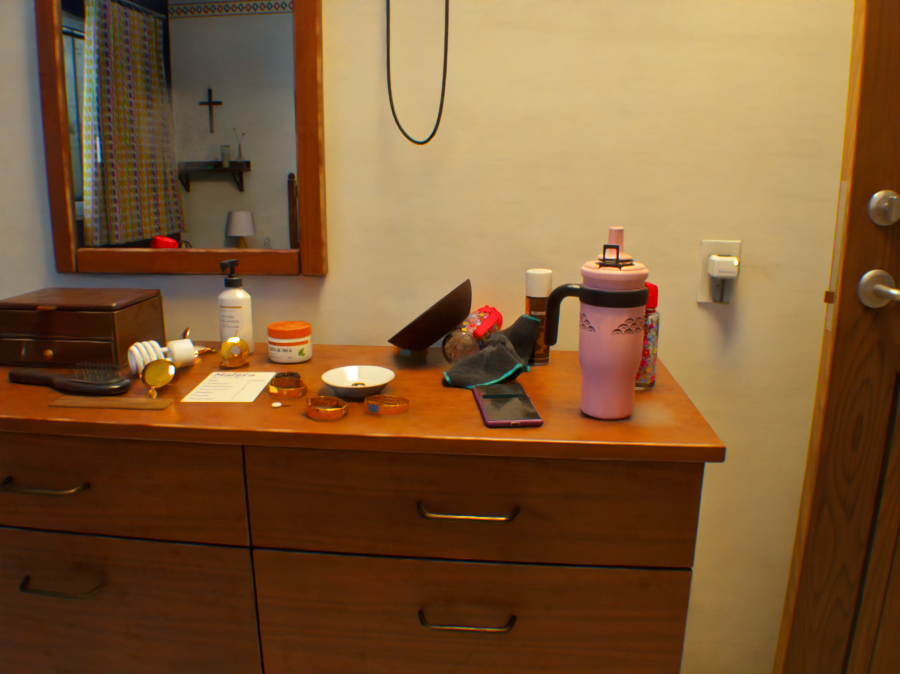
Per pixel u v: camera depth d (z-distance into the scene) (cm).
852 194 105.1
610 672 93.6
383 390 103.8
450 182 124.8
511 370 104.5
